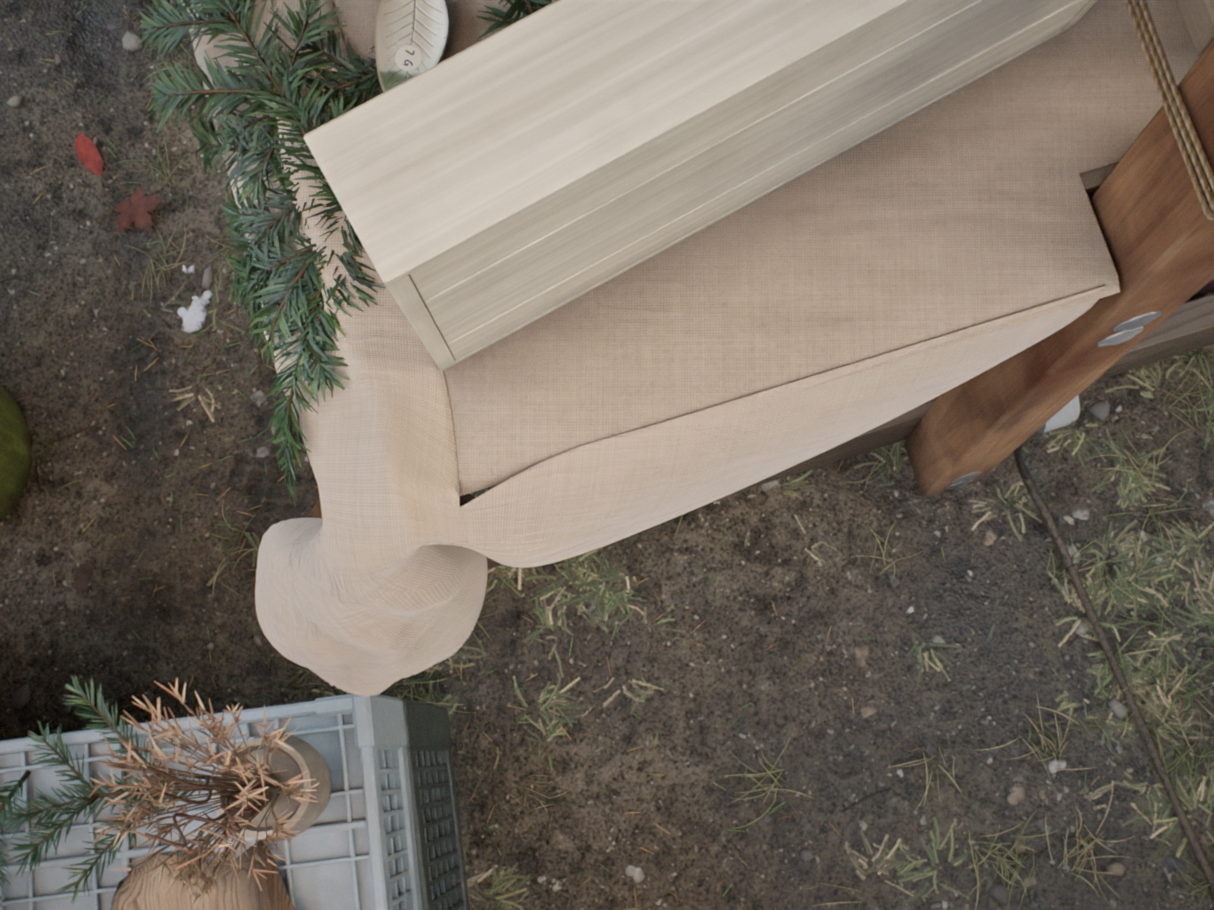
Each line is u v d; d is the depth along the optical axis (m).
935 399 1.672
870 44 0.728
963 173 0.994
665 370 0.976
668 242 0.969
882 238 0.987
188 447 1.817
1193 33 0.801
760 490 1.791
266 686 1.766
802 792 1.730
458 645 1.260
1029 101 1.001
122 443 1.820
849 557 1.775
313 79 1.010
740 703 1.749
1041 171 0.993
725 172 0.845
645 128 0.668
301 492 1.804
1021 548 1.772
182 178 1.876
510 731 1.750
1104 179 0.993
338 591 1.017
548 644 1.766
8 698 1.771
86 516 1.806
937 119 1.001
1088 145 0.995
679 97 0.669
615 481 0.986
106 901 1.280
